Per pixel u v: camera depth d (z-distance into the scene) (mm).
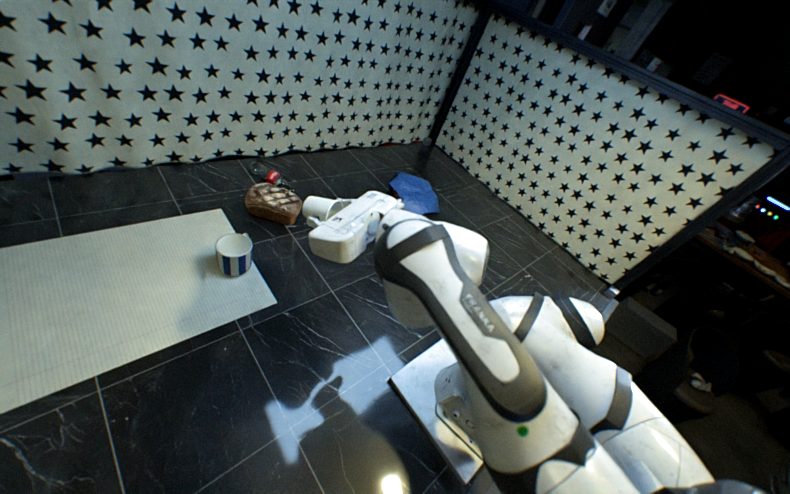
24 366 575
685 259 2659
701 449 2070
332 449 636
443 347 873
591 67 1237
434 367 821
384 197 617
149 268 782
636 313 2414
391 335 868
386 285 401
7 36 673
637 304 2505
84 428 543
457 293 333
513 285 1192
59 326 636
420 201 1305
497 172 1664
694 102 1023
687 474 351
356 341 822
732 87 3601
